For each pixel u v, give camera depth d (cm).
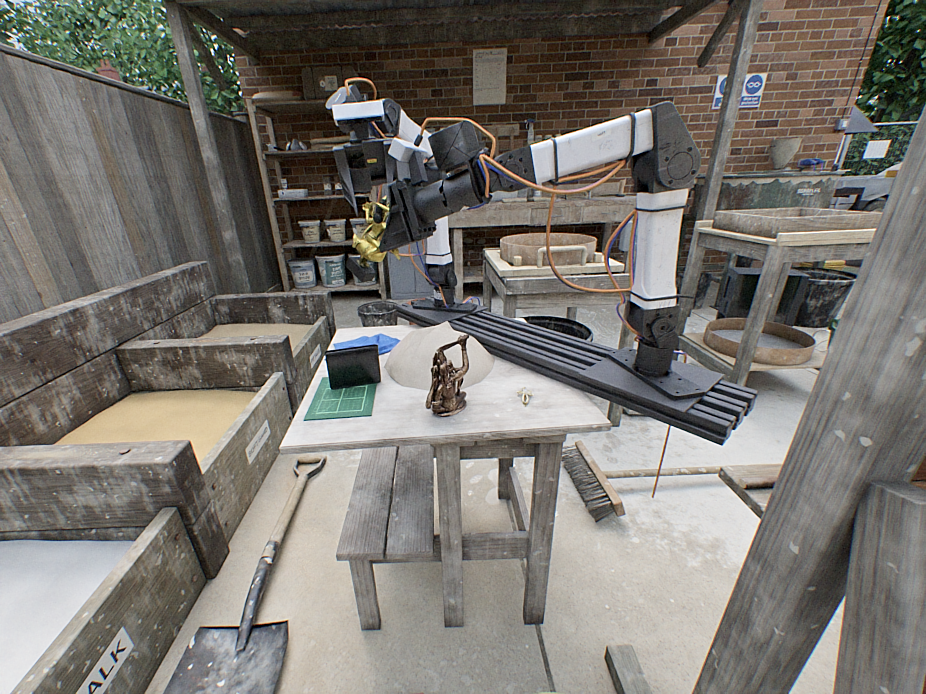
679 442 166.9
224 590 113.6
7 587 97.7
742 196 297.5
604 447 165.9
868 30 339.2
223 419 165.0
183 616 104.9
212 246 289.5
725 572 112.3
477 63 345.6
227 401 174.3
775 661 45.8
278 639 98.8
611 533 126.1
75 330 155.8
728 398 68.7
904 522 32.4
